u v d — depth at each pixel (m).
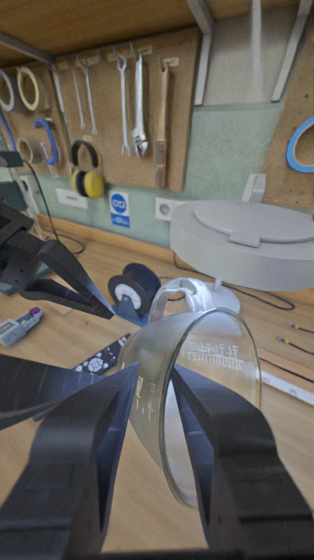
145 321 0.483
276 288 0.122
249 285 0.125
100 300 0.145
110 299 0.553
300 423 0.315
